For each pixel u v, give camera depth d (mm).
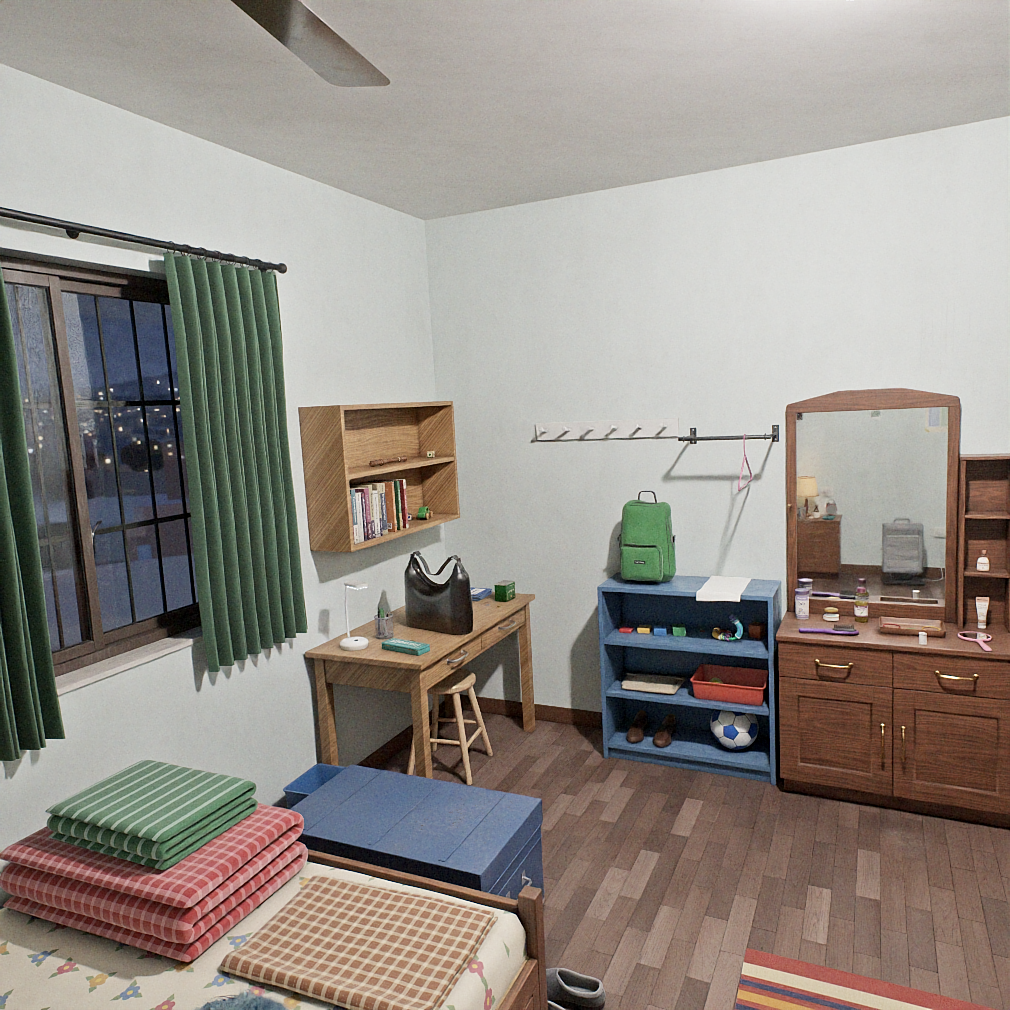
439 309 4293
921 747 3178
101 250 2512
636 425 3813
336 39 1369
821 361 3520
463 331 4250
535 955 2031
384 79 1537
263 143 2950
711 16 2147
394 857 2448
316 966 1843
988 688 3045
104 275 2633
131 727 2623
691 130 3046
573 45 2268
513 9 2047
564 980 2385
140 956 1946
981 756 3089
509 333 4137
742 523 3761
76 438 2553
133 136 2619
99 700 2516
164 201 2728
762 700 3551
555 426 4079
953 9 2207
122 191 2580
